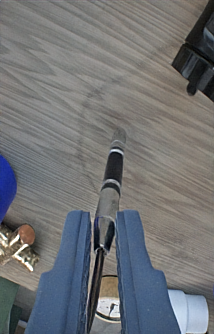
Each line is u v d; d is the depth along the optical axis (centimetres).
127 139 19.0
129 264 7.0
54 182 22.5
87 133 19.2
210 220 22.2
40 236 27.0
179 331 5.0
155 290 6.1
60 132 19.5
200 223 22.5
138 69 16.1
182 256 25.4
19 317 209.4
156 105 17.2
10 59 16.9
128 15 14.4
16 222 26.4
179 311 25.0
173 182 20.5
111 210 10.9
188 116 17.3
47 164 21.5
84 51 16.0
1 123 19.9
